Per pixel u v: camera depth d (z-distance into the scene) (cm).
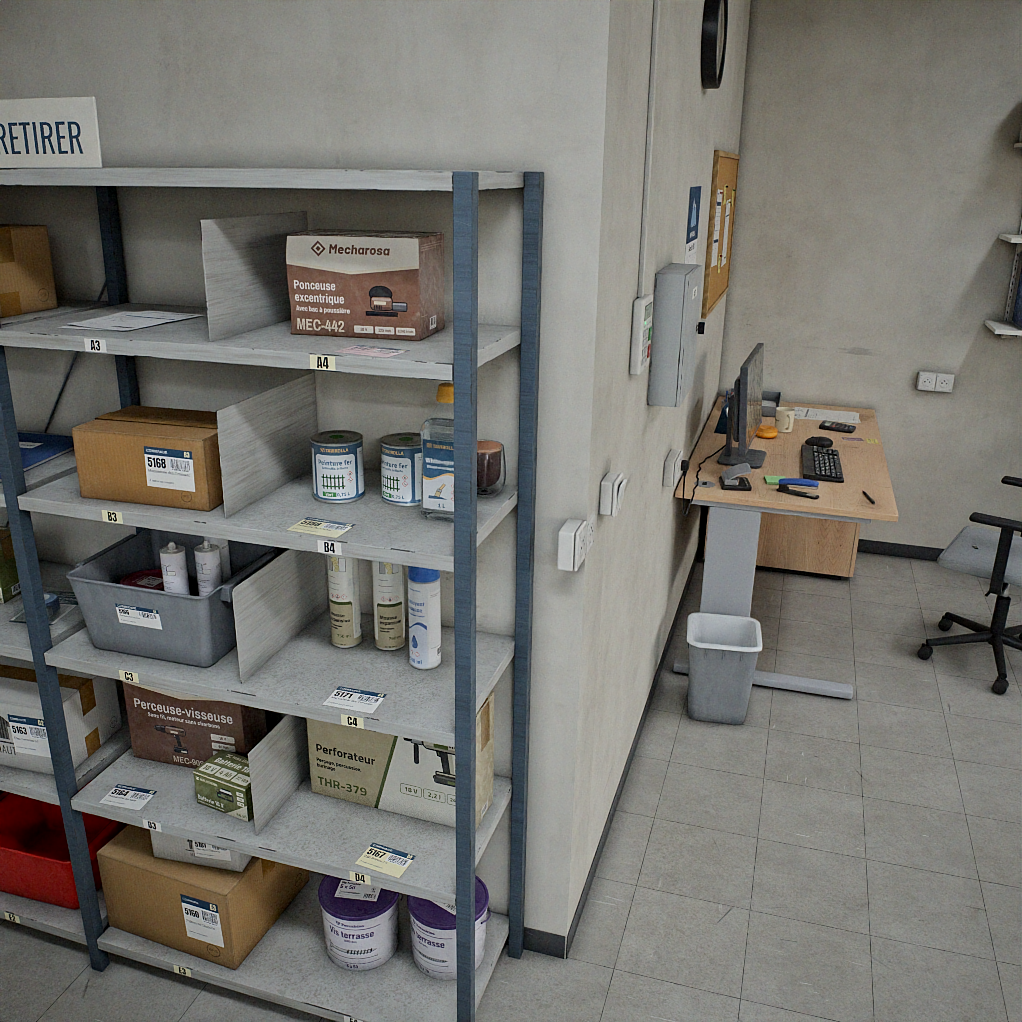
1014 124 399.7
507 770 216.0
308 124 181.2
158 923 215.3
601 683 231.4
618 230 187.4
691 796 290.2
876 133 416.9
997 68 395.0
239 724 208.4
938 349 437.9
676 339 242.0
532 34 163.9
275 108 182.1
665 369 245.3
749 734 322.6
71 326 173.7
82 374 216.1
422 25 168.9
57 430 223.6
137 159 194.4
